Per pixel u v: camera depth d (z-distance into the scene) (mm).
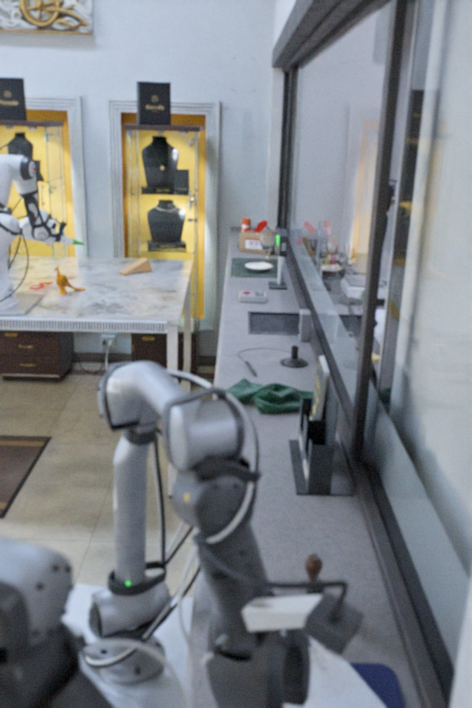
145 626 1060
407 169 1250
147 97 4056
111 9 4210
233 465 693
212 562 653
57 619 513
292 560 1156
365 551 1186
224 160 4496
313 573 1009
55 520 3026
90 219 4625
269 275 3227
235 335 2334
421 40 1180
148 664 1051
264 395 1739
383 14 7223
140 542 987
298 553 1175
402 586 1061
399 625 993
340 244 3680
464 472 1038
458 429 1070
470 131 1055
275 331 2417
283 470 1450
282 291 2945
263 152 4479
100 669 1050
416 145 1236
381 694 887
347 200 3605
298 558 1162
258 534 1225
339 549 1189
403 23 1172
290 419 1696
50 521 3018
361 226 3649
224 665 719
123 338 4898
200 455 686
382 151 1240
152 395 783
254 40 4263
